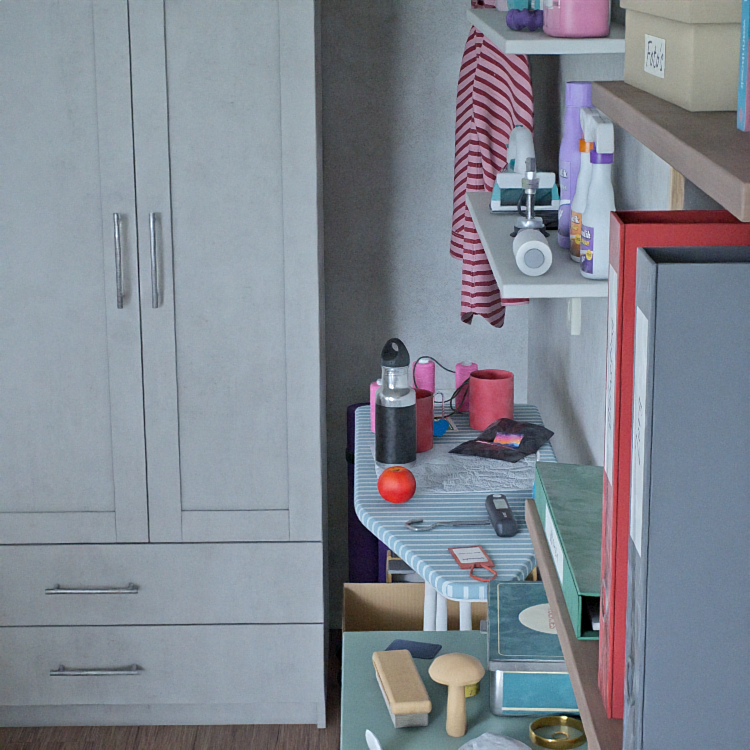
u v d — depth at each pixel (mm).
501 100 3569
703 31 1228
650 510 972
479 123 3549
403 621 3809
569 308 3437
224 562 3941
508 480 2987
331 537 4577
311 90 3693
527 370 4475
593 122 2560
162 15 3654
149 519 3915
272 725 4077
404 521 2789
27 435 3874
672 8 1268
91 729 4063
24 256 3779
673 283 941
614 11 2898
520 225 2921
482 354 4465
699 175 1019
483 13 3157
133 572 3944
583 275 2592
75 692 4012
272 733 4037
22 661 3992
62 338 3823
